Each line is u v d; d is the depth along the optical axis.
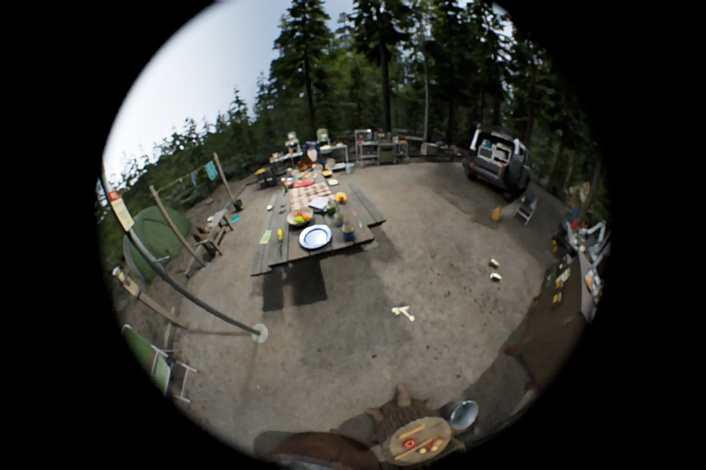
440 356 0.732
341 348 0.918
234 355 0.678
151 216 1.161
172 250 1.490
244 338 0.862
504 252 1.453
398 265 1.605
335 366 0.782
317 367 0.765
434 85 5.912
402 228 2.123
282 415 0.322
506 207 2.448
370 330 1.045
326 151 3.824
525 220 1.957
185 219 2.242
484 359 0.538
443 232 1.979
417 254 1.706
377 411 0.408
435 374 0.609
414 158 5.796
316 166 2.505
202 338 0.667
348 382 0.663
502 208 2.419
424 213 2.402
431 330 0.953
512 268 1.200
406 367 0.725
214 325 0.861
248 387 0.457
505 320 0.739
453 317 0.997
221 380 0.390
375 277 1.504
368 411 0.425
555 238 1.110
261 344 0.859
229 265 1.607
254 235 2.155
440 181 3.614
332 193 1.531
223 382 0.383
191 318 0.794
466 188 3.268
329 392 0.582
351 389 0.610
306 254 0.872
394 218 2.332
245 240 2.055
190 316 0.808
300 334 1.006
